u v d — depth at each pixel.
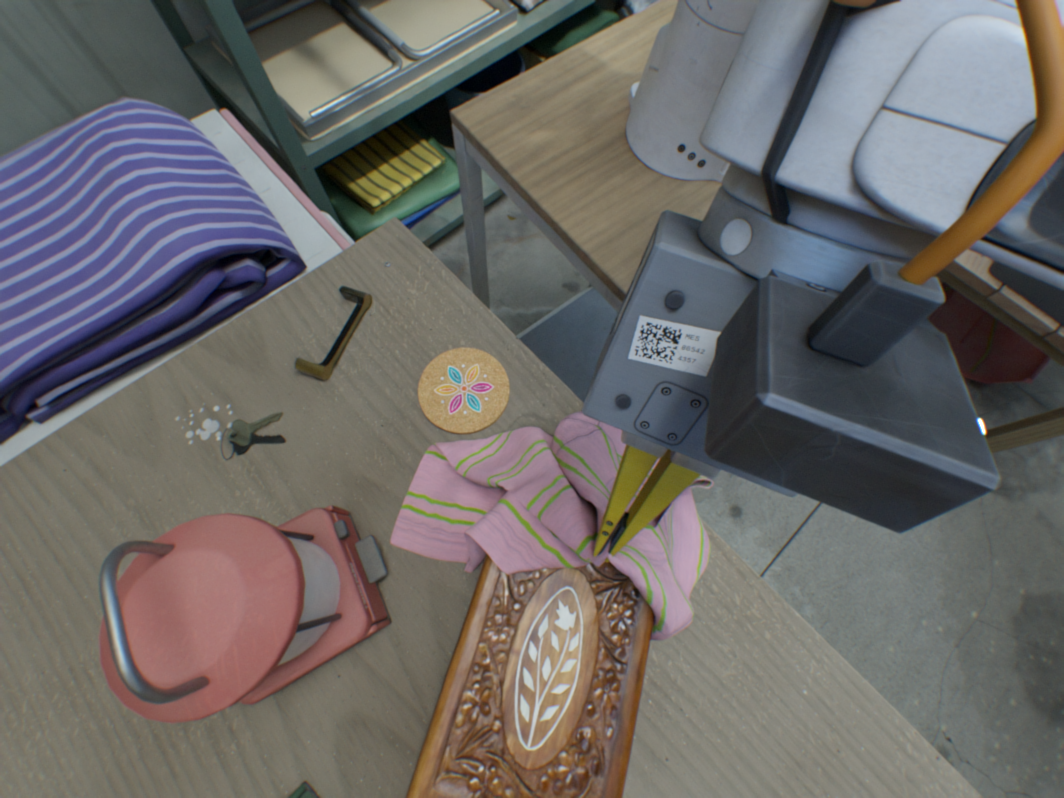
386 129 1.390
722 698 0.378
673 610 0.304
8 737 0.356
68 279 0.539
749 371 0.091
